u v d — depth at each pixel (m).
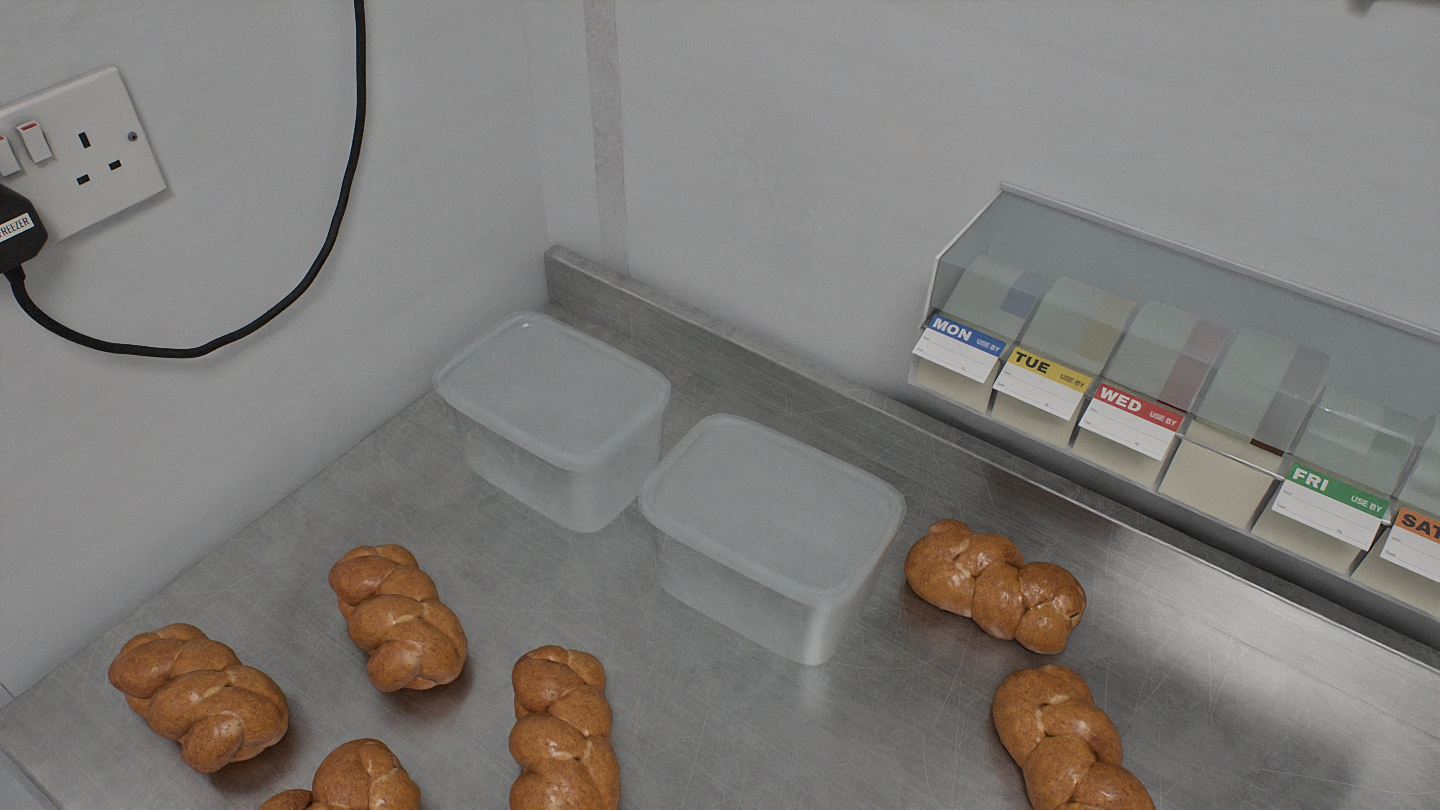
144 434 0.746
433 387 0.945
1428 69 0.522
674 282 0.968
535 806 0.617
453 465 0.874
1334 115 0.559
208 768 0.652
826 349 0.899
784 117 0.780
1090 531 0.785
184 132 0.674
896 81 0.706
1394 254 0.581
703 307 0.964
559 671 0.677
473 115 0.885
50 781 0.669
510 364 0.968
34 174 0.598
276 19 0.695
